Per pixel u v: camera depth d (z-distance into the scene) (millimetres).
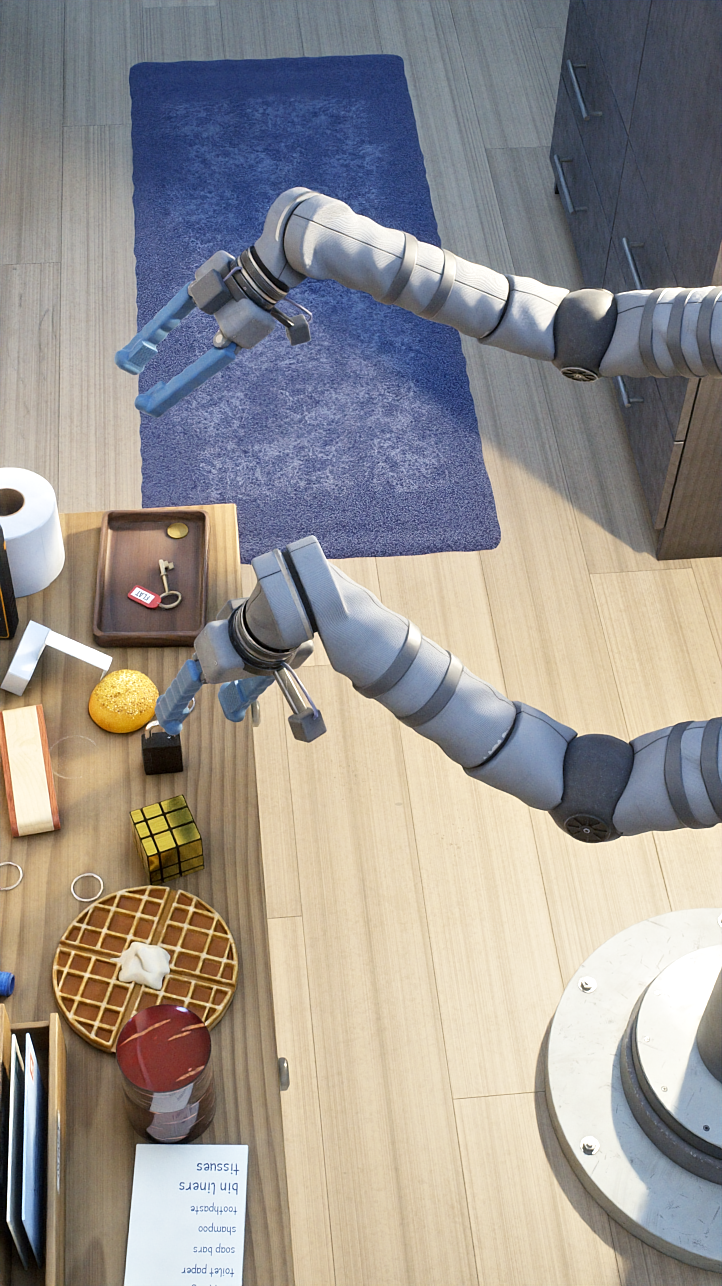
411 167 3806
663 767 1482
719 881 2673
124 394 3330
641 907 2640
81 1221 1488
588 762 1524
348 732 2835
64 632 1900
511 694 2893
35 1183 1441
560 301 1870
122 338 3432
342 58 4070
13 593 1857
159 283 3536
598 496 3191
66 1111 1550
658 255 2884
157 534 1988
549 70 4070
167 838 1668
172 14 4180
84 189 3734
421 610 3005
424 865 2677
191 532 1991
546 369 3407
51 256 3588
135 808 1757
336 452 3238
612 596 3037
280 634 1444
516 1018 2517
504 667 2929
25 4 4191
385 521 3130
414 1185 2355
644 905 2642
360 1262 2286
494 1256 2296
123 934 1646
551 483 3209
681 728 1499
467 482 3199
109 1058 1583
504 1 4256
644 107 2912
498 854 2693
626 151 3051
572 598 3031
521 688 2902
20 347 3408
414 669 1479
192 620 1908
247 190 3738
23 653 1830
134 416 3293
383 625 1468
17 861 1714
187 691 1579
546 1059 2449
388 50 4106
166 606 1914
